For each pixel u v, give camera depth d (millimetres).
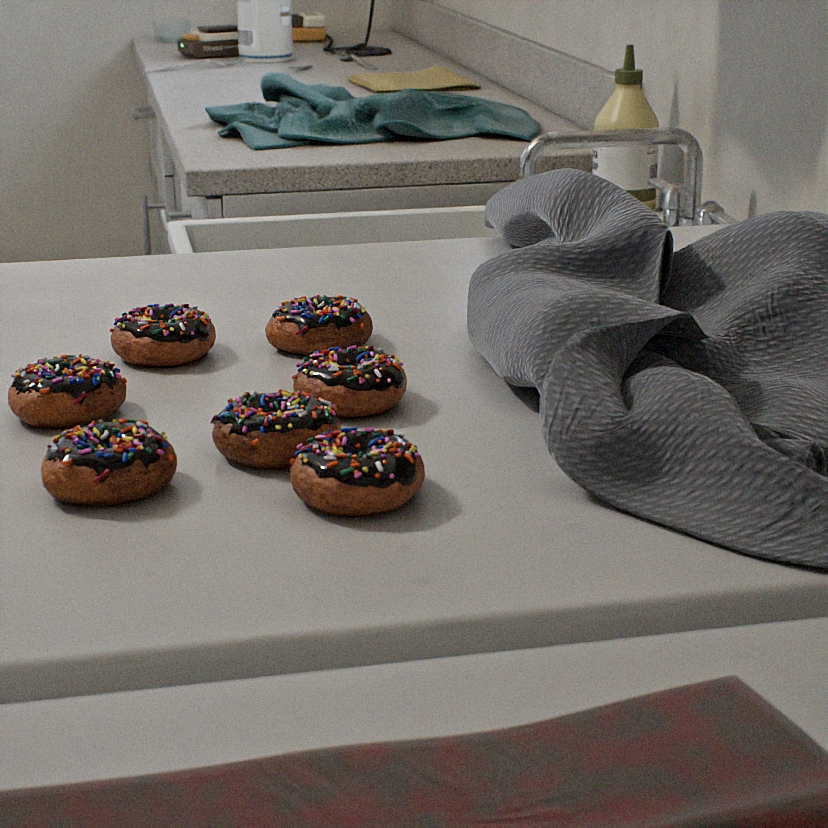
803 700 593
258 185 2010
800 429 819
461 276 1195
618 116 1920
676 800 528
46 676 626
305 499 763
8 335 1054
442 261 1239
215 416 833
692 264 1025
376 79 2699
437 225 1990
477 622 660
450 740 565
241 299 1136
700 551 720
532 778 541
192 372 975
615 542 730
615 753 556
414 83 2654
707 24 1847
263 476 811
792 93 1641
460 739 565
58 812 523
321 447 772
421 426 881
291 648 644
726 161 1823
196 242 1933
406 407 911
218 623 655
